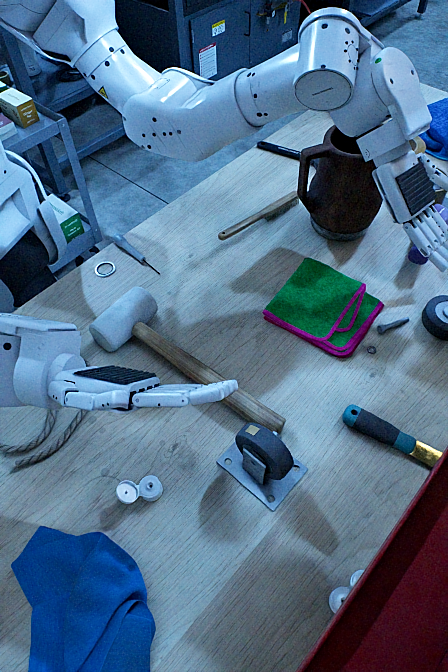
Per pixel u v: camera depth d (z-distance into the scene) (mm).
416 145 931
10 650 488
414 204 632
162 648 487
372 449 611
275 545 545
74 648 473
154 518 567
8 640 494
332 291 747
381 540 545
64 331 490
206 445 621
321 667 318
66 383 422
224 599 513
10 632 498
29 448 617
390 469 595
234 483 590
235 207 904
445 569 352
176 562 537
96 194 2372
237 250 834
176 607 510
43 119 1573
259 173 965
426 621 332
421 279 783
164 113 683
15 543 553
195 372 653
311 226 866
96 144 2306
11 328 470
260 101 623
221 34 2521
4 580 529
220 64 2643
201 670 475
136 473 601
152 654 484
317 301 736
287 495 579
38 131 1467
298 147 1017
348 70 550
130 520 566
